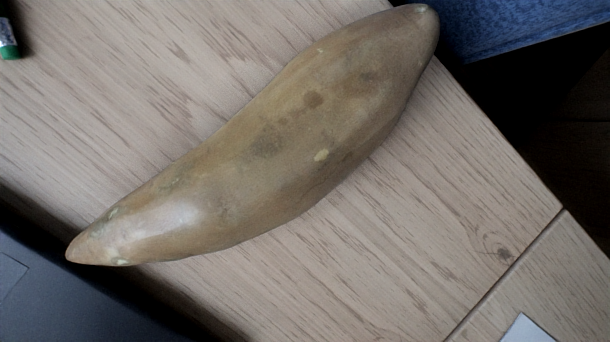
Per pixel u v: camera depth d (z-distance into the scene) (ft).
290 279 0.709
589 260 0.842
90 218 0.625
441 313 0.786
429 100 0.712
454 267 0.776
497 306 0.811
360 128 0.521
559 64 3.523
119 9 0.589
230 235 0.509
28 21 0.568
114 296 0.601
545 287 0.829
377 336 0.764
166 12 0.603
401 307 0.765
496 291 0.806
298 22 0.645
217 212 0.482
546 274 0.824
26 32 0.569
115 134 0.614
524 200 0.786
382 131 0.549
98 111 0.604
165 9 0.602
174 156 0.637
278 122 0.501
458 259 0.775
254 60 0.640
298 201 0.523
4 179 0.592
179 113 0.628
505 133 3.517
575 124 2.815
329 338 0.743
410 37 0.514
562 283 0.836
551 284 0.831
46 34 0.575
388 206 0.727
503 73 3.424
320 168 0.513
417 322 0.778
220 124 0.644
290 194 0.505
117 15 0.590
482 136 0.745
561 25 0.586
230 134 0.506
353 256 0.728
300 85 0.502
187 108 0.630
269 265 0.697
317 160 0.505
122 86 0.606
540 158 2.840
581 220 2.218
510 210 0.782
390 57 0.512
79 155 0.608
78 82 0.592
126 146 0.620
